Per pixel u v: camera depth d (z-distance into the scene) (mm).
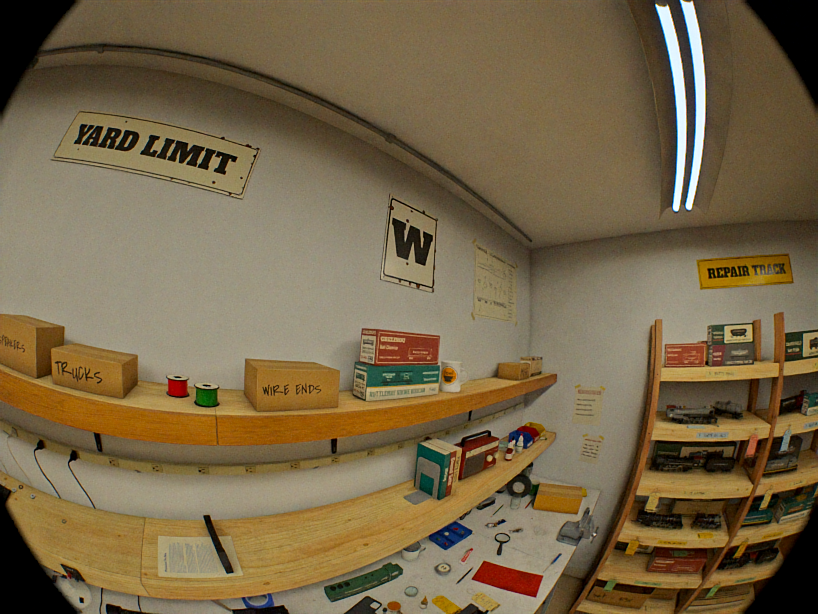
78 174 240
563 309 1753
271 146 701
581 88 524
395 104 753
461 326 1326
